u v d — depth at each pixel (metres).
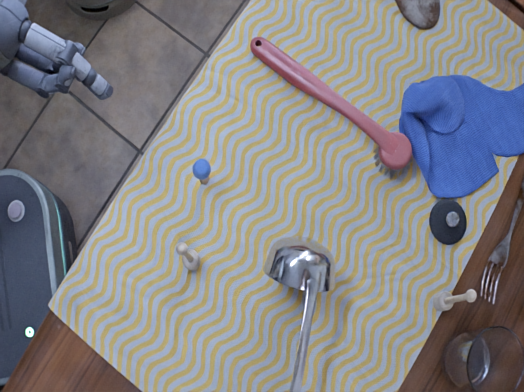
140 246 0.695
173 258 0.694
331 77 0.744
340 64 0.748
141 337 0.675
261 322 0.684
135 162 1.657
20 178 1.375
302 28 0.756
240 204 0.709
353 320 0.689
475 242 0.712
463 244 0.711
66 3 1.739
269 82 0.740
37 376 0.661
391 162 0.690
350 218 0.711
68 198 1.630
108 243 0.694
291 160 0.722
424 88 0.707
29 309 1.317
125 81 1.701
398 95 0.744
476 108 0.742
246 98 0.735
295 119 0.732
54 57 0.544
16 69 0.575
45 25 1.728
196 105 0.730
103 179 1.645
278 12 0.758
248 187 0.714
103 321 0.677
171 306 0.684
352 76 0.746
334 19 0.760
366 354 0.682
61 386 0.661
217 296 0.688
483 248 0.712
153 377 0.667
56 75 0.572
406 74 0.750
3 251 1.339
